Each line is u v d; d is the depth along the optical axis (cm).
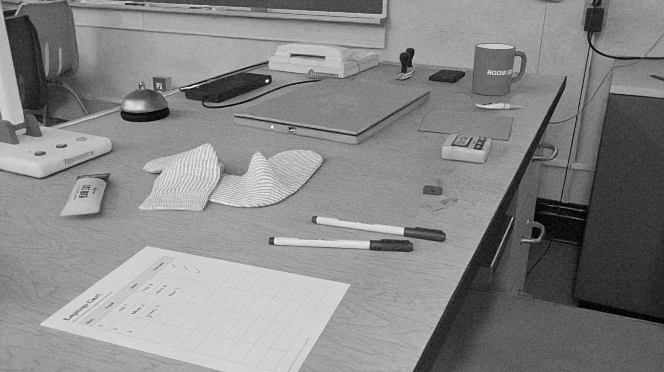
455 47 212.4
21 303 49.6
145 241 60.1
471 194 71.9
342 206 68.4
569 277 195.5
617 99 149.4
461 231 62.5
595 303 176.4
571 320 94.8
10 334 45.6
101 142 83.6
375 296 50.8
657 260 158.6
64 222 64.2
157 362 42.6
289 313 48.3
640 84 149.2
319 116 96.7
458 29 209.8
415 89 115.4
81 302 49.7
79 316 47.8
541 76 138.4
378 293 51.2
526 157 85.5
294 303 49.6
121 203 69.0
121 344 44.4
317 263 56.1
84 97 300.2
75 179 76.1
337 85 118.5
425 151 87.0
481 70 118.5
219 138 92.6
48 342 44.7
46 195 71.1
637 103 147.8
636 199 155.7
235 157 84.2
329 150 87.3
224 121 101.6
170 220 64.8
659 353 86.6
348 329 46.4
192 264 55.7
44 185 74.1
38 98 226.4
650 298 162.9
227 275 53.8
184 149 87.5
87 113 297.8
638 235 158.6
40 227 63.0
